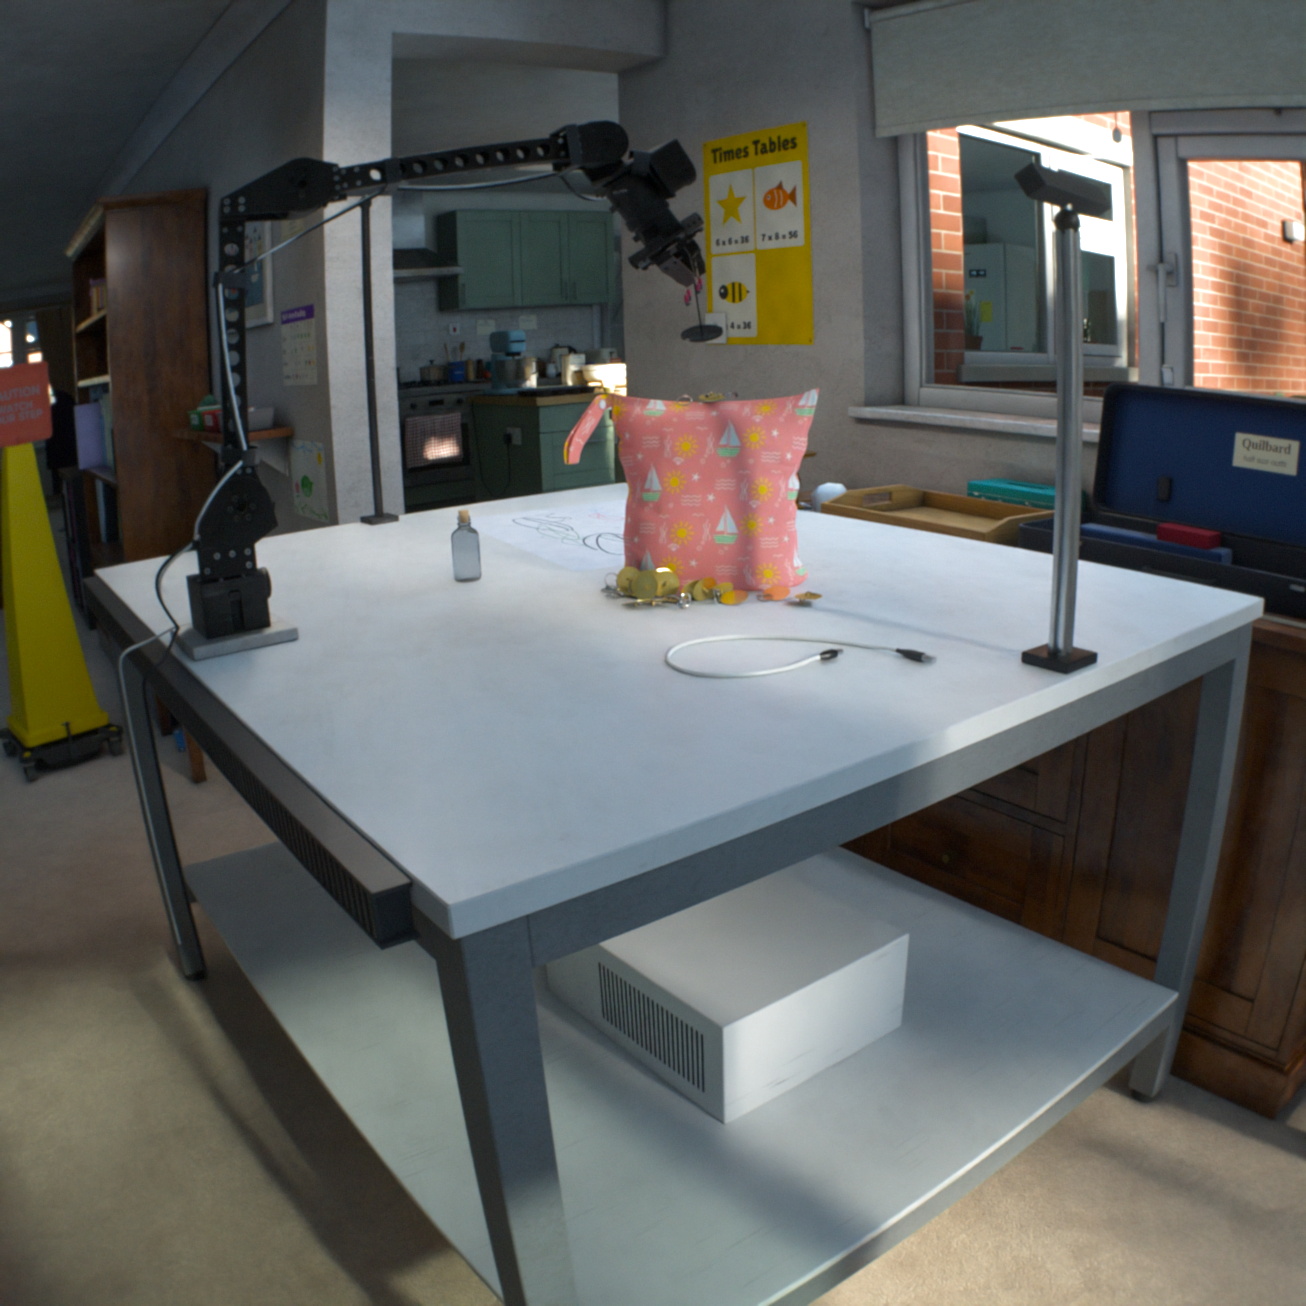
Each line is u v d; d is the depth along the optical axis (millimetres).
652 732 948
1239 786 1504
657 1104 1351
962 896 2009
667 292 3093
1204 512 1822
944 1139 1251
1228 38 1626
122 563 3880
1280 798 1447
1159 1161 1442
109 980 1975
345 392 2564
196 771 2994
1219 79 1675
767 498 1399
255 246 2858
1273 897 1476
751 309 2828
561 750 912
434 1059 1442
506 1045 723
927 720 956
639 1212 1152
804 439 1409
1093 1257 1270
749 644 1199
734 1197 1174
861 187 2438
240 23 2723
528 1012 729
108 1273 1207
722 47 2672
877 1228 1108
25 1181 1359
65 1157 1437
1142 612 1294
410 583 1545
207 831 2690
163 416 3413
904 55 2261
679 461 1393
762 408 1396
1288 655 1395
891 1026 1484
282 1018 1520
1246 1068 1516
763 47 2555
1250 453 1738
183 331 3381
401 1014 1547
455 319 7573
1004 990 1565
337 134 2368
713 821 784
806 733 935
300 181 1148
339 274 2475
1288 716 1417
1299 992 1442
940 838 2039
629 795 821
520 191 7580
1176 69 1741
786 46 2492
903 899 1858
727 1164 1232
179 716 1126
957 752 970
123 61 2898
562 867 711
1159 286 1988
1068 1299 1200
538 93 4390
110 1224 1308
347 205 2438
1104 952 1755
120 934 2158
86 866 2464
